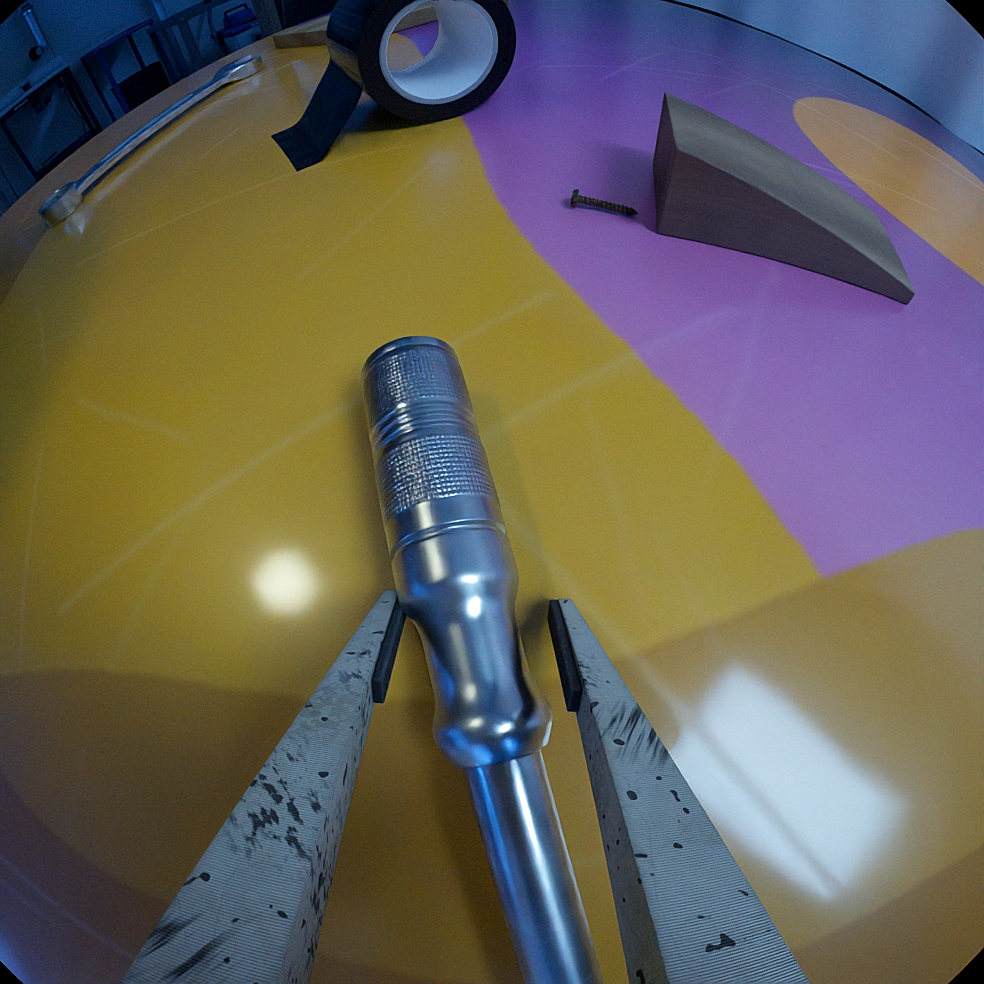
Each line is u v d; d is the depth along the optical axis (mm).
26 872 83
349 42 168
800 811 89
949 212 186
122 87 1804
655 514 123
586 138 202
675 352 144
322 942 84
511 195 181
